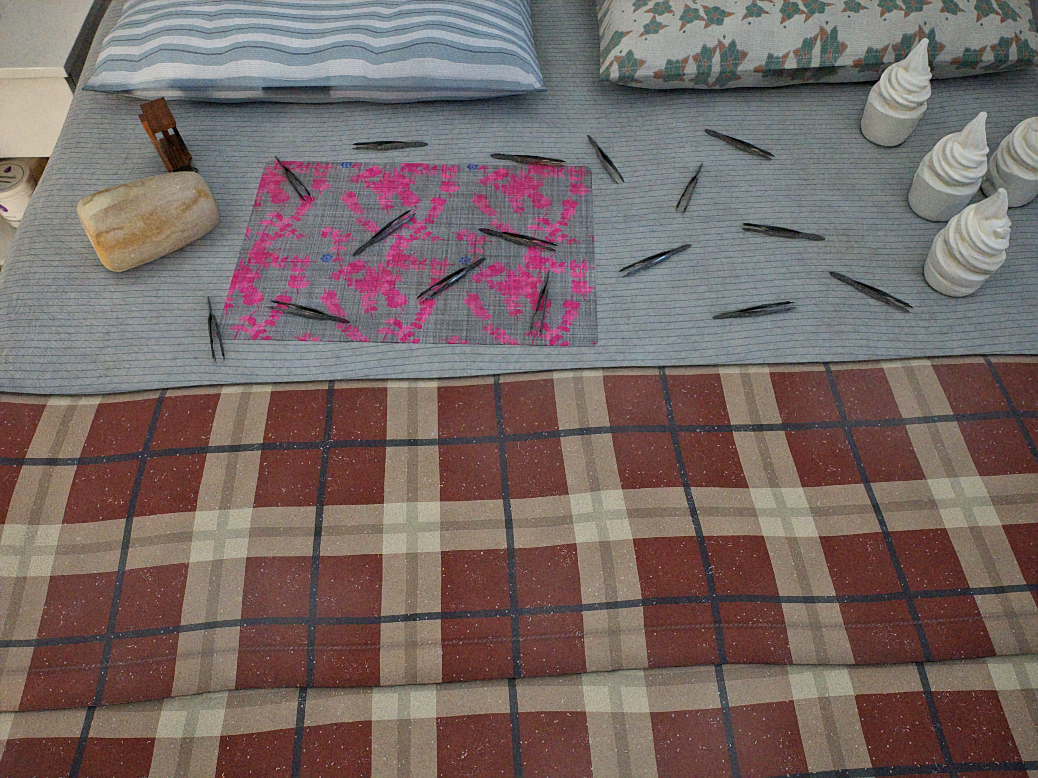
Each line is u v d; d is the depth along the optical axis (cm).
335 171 106.6
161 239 93.2
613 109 114.1
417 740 67.7
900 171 107.2
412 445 82.8
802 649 71.3
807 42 108.7
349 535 77.1
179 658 70.7
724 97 115.7
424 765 66.6
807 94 116.1
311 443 82.9
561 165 106.7
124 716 68.6
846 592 74.2
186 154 105.9
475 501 79.1
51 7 132.9
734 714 68.9
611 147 109.7
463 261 97.9
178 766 66.5
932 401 86.1
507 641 71.6
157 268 97.2
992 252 89.0
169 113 99.6
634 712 69.0
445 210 102.7
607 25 112.2
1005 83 116.6
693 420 84.6
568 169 107.0
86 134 109.5
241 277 96.3
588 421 84.5
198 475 80.7
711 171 107.1
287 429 83.9
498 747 67.4
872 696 69.8
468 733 68.0
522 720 68.6
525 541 76.8
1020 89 115.7
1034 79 116.9
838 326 92.7
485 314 93.3
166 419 84.5
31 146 136.6
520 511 78.6
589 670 70.3
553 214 102.4
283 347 90.8
